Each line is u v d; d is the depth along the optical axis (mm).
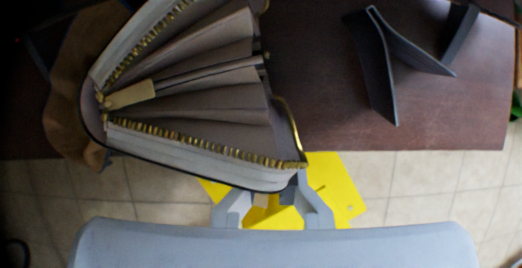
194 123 128
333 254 111
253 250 110
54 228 982
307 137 321
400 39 216
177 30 111
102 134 106
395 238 117
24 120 265
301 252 111
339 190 1001
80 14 229
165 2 86
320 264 108
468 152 1011
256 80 127
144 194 956
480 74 307
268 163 120
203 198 981
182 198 975
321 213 134
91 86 100
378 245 115
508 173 1081
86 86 95
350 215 1045
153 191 955
